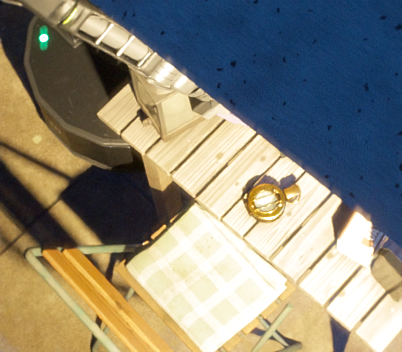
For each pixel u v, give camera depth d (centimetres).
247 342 271.9
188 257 230.8
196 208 234.7
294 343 271.1
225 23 76.2
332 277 200.8
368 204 71.6
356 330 196.7
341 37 73.2
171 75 179.8
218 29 76.3
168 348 205.0
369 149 71.9
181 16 77.4
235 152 211.8
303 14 74.3
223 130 213.5
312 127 73.4
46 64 276.5
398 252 201.9
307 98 73.7
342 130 72.7
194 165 210.9
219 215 206.7
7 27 311.0
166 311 226.4
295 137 73.8
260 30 75.3
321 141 73.1
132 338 197.1
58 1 163.6
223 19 76.3
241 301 226.2
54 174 292.3
